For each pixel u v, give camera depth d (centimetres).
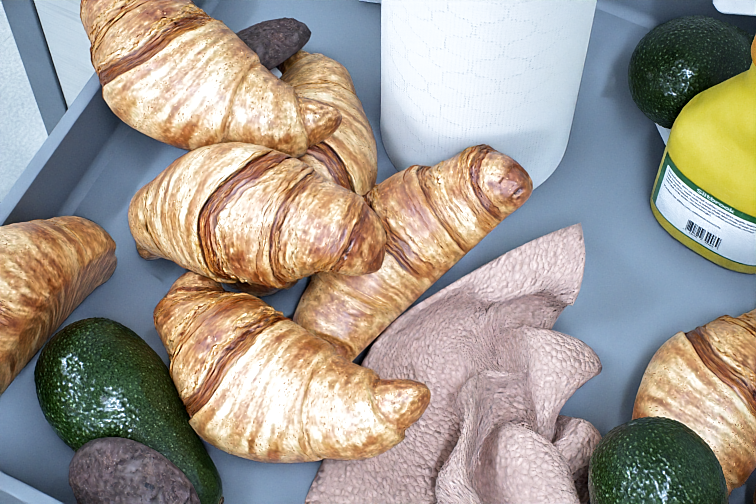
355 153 82.2
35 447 79.4
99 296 83.6
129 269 84.4
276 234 74.2
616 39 91.9
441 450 78.9
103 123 86.4
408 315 79.2
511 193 77.1
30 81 154.7
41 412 80.3
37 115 191.0
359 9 93.0
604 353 82.0
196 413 74.4
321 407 72.1
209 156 75.4
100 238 79.8
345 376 72.8
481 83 75.6
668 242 85.2
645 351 82.0
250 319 74.9
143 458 71.6
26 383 81.1
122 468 71.7
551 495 73.7
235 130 78.5
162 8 79.6
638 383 81.1
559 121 82.0
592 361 78.3
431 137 81.4
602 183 87.1
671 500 67.7
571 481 74.1
